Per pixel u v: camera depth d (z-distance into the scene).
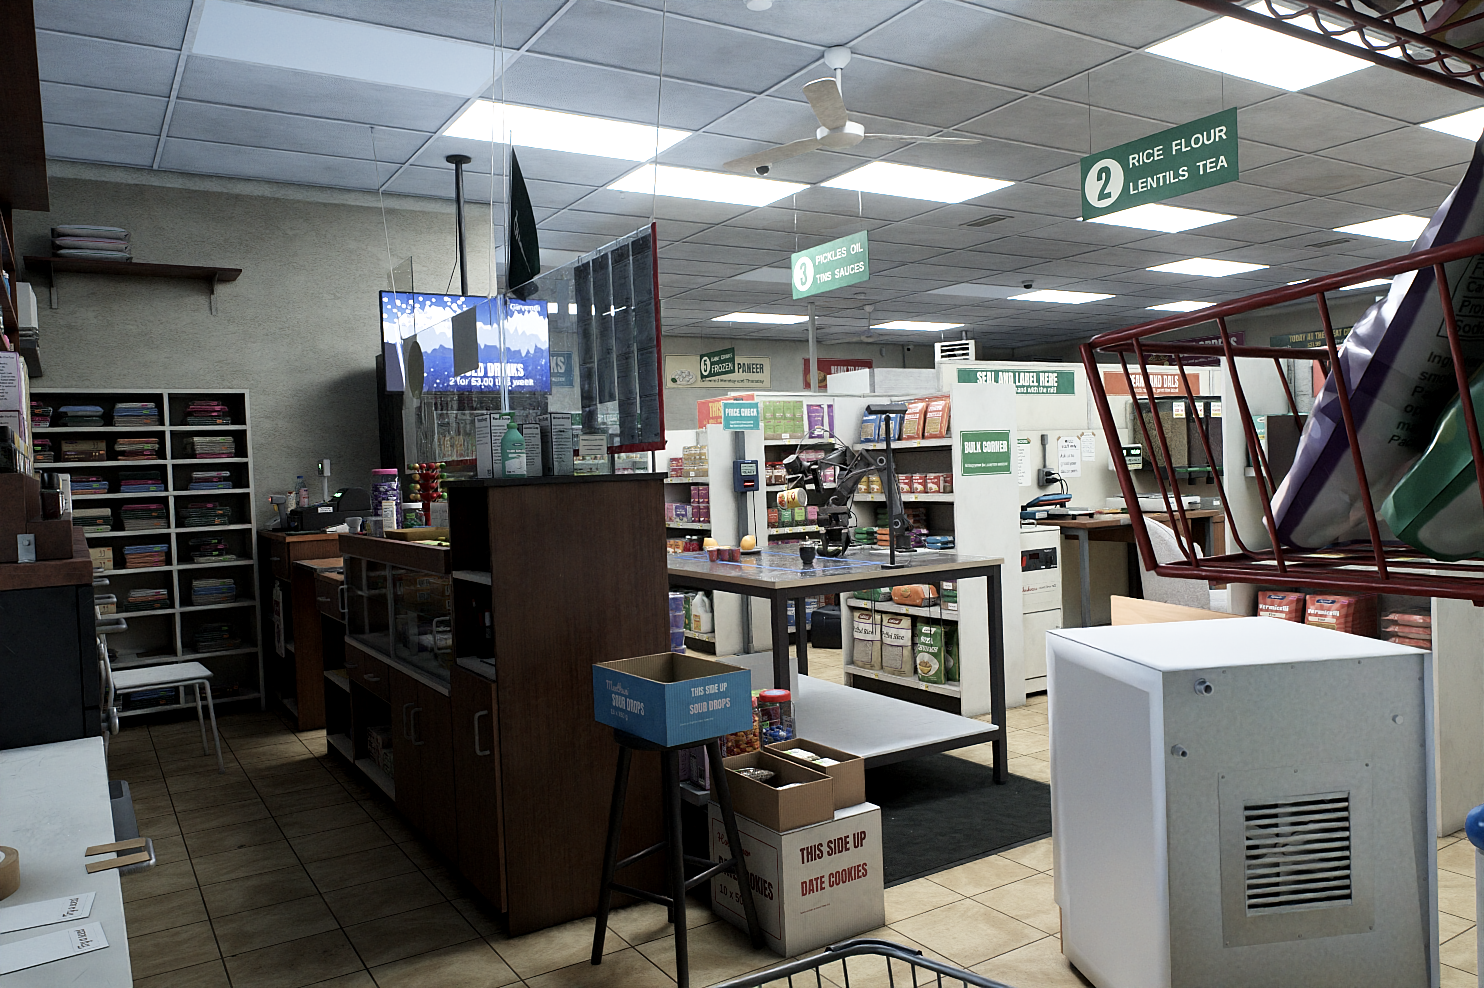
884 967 2.634
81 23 4.072
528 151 5.899
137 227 5.891
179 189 6.000
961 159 6.392
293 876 3.408
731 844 2.745
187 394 5.830
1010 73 4.991
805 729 4.106
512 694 2.883
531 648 2.912
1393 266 0.393
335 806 4.131
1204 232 8.846
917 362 16.454
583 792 2.995
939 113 5.532
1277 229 8.827
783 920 2.705
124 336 5.858
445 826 3.288
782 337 14.811
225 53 4.386
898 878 3.179
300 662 5.399
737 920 2.892
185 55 4.391
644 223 7.724
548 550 2.938
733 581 3.752
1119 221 8.250
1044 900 2.993
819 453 7.720
